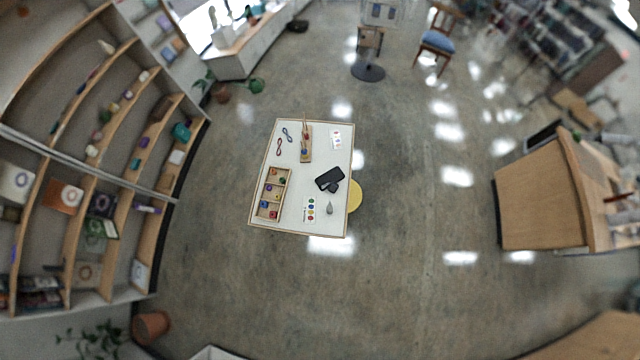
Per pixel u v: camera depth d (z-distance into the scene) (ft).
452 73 6.823
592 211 1.416
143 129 3.410
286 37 7.670
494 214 4.369
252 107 5.706
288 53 6.991
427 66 6.863
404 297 3.660
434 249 4.072
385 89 6.058
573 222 1.786
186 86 4.643
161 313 3.087
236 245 4.073
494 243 4.044
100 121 2.099
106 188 2.488
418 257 4.013
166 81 3.393
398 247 4.118
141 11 2.002
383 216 4.401
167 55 3.341
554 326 2.675
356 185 3.707
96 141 2.041
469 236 4.159
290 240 4.171
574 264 3.417
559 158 2.252
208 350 2.695
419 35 8.220
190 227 4.175
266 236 4.188
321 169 3.062
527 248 2.873
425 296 3.641
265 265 3.929
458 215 4.386
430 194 4.612
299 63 6.641
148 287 3.078
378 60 6.804
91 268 1.837
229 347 3.055
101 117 2.029
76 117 1.504
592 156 1.889
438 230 4.250
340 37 7.594
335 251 4.094
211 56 4.877
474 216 4.364
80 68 1.272
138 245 3.433
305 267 3.945
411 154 5.055
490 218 4.327
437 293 3.650
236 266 3.879
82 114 1.625
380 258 4.028
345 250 4.103
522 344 2.705
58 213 1.271
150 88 3.278
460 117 5.724
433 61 7.094
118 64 2.110
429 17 9.926
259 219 2.740
